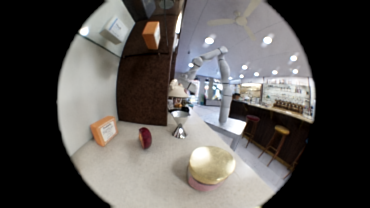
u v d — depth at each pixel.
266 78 2.485
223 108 0.604
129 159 0.098
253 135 1.087
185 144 0.194
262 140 0.851
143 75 0.253
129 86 0.248
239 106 1.753
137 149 0.138
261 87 2.817
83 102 0.066
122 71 0.231
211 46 1.792
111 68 0.180
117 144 0.124
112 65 0.181
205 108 4.904
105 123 0.118
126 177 0.052
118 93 0.242
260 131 0.969
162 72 0.264
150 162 0.111
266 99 2.602
